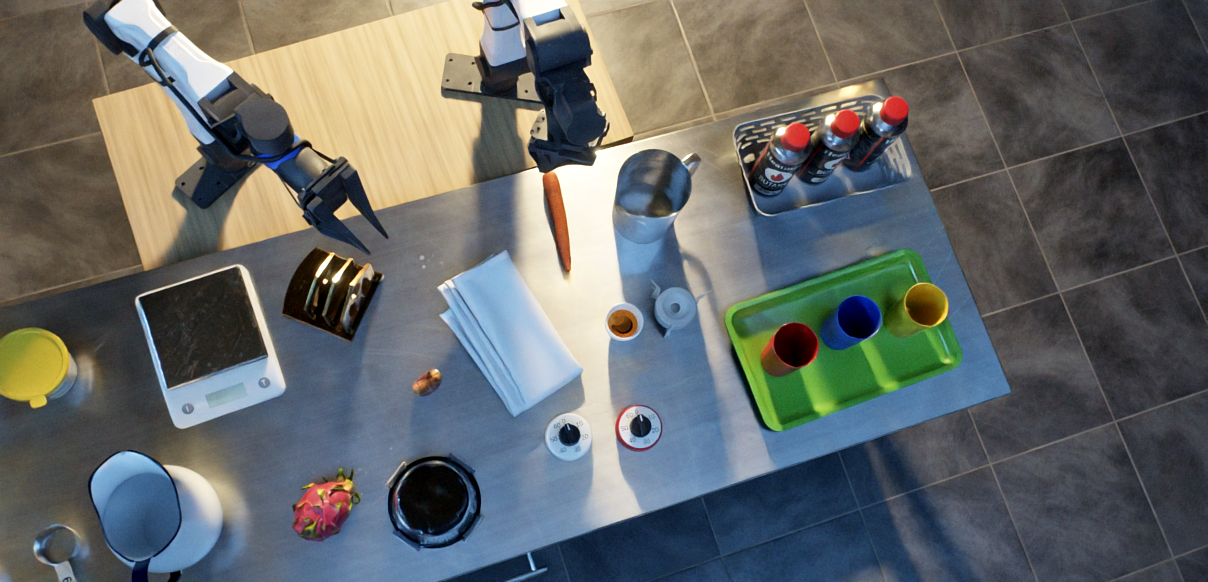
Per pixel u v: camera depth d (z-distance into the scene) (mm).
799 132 1719
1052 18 3004
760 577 2534
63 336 1710
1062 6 3017
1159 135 2951
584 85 1479
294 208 1905
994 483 2655
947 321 1863
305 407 1725
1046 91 2944
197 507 1516
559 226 1827
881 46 2920
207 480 1681
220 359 1695
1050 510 2654
